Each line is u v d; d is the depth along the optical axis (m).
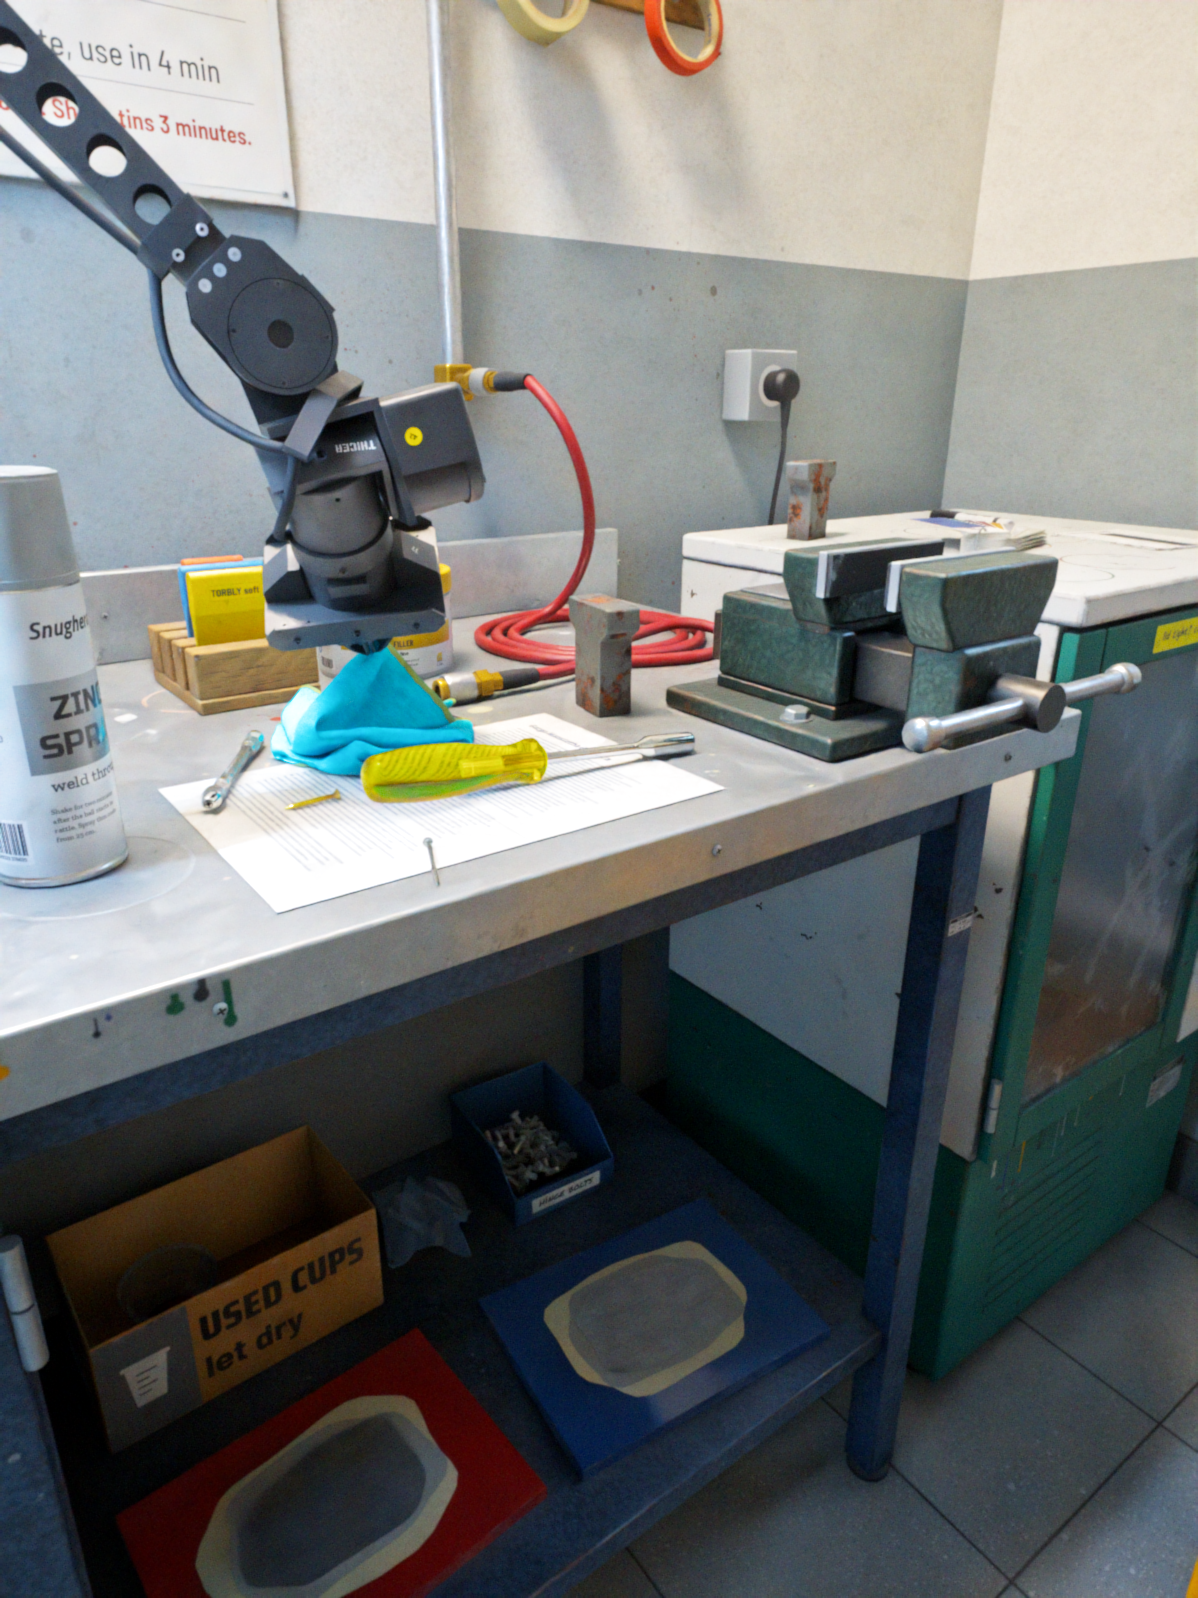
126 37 0.866
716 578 1.252
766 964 1.328
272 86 0.939
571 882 0.569
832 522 1.398
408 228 1.054
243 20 0.911
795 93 1.282
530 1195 1.226
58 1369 1.052
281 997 0.483
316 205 0.997
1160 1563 1.094
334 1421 0.983
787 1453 1.203
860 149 1.368
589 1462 0.946
